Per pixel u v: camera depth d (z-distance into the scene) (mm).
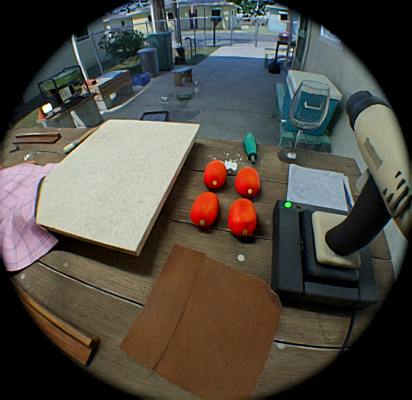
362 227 173
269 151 508
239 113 2635
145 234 281
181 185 432
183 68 3511
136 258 315
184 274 288
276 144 2072
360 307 224
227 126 2382
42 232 306
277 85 2209
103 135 483
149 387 193
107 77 2932
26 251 316
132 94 3435
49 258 315
